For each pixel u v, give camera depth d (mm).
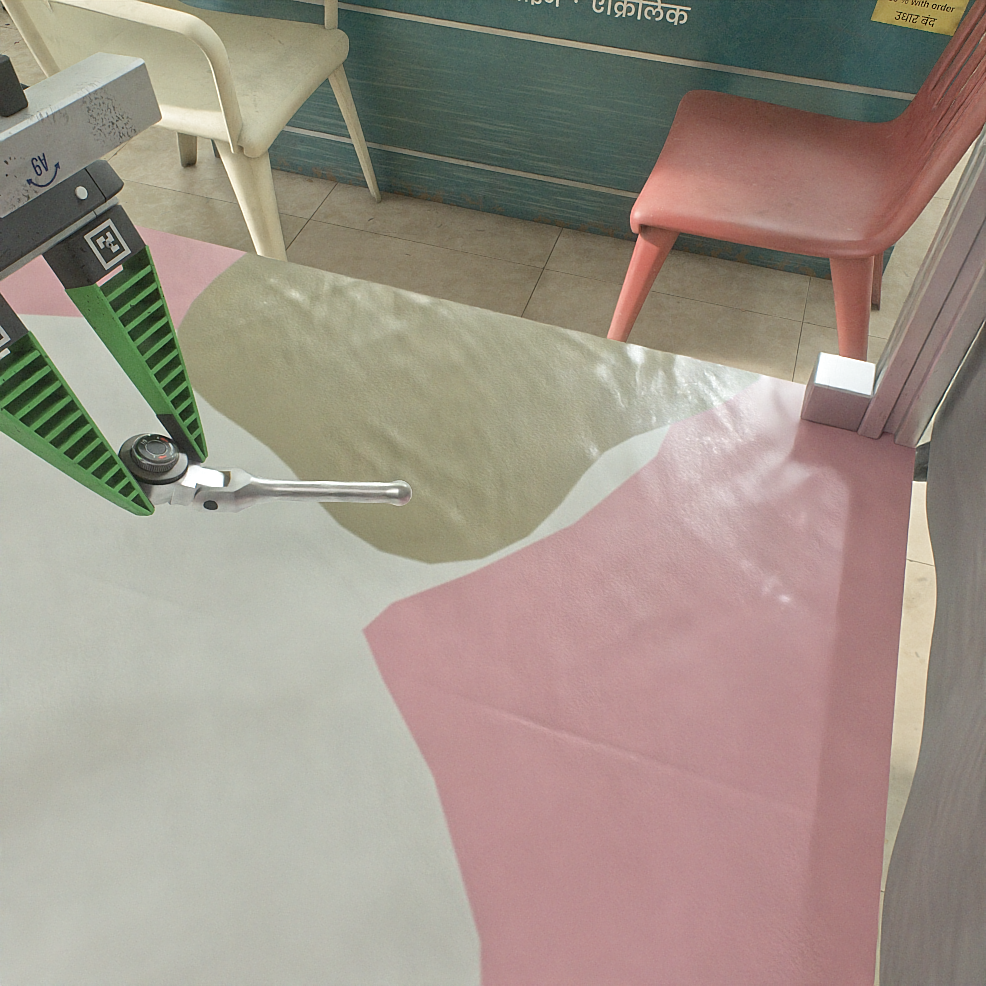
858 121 1813
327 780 498
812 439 662
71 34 1850
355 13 2072
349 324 733
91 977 437
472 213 2346
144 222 2296
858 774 505
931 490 620
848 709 529
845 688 538
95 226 453
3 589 572
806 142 1769
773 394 691
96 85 362
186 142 2401
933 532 603
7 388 429
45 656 543
